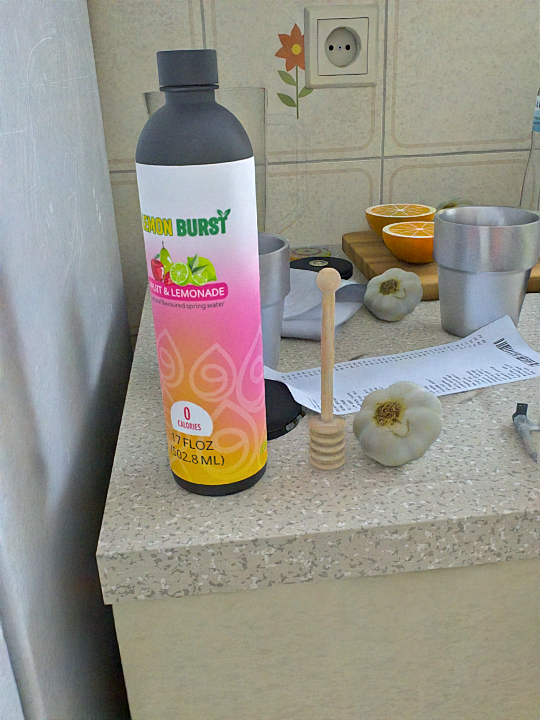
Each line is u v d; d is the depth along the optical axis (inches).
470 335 20.53
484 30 29.64
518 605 14.17
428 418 13.75
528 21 29.69
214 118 11.08
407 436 13.78
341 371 18.99
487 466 14.36
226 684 14.13
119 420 24.86
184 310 12.00
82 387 18.33
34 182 14.78
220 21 28.33
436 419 13.83
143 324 23.28
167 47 28.49
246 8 28.25
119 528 12.87
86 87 23.35
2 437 11.17
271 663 14.04
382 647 14.22
